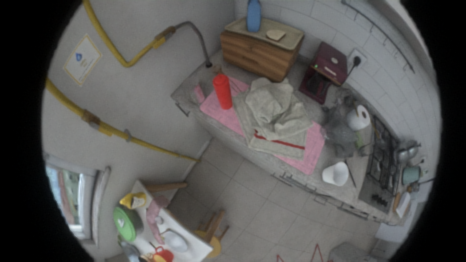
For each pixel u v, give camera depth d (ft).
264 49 1.387
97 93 0.670
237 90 1.832
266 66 1.632
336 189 1.246
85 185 0.614
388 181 1.006
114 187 1.226
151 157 2.068
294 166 1.410
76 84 0.336
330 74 1.213
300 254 2.661
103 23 0.305
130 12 0.508
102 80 0.675
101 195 0.830
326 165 1.390
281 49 1.328
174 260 1.124
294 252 2.753
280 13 1.444
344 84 1.776
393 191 0.917
